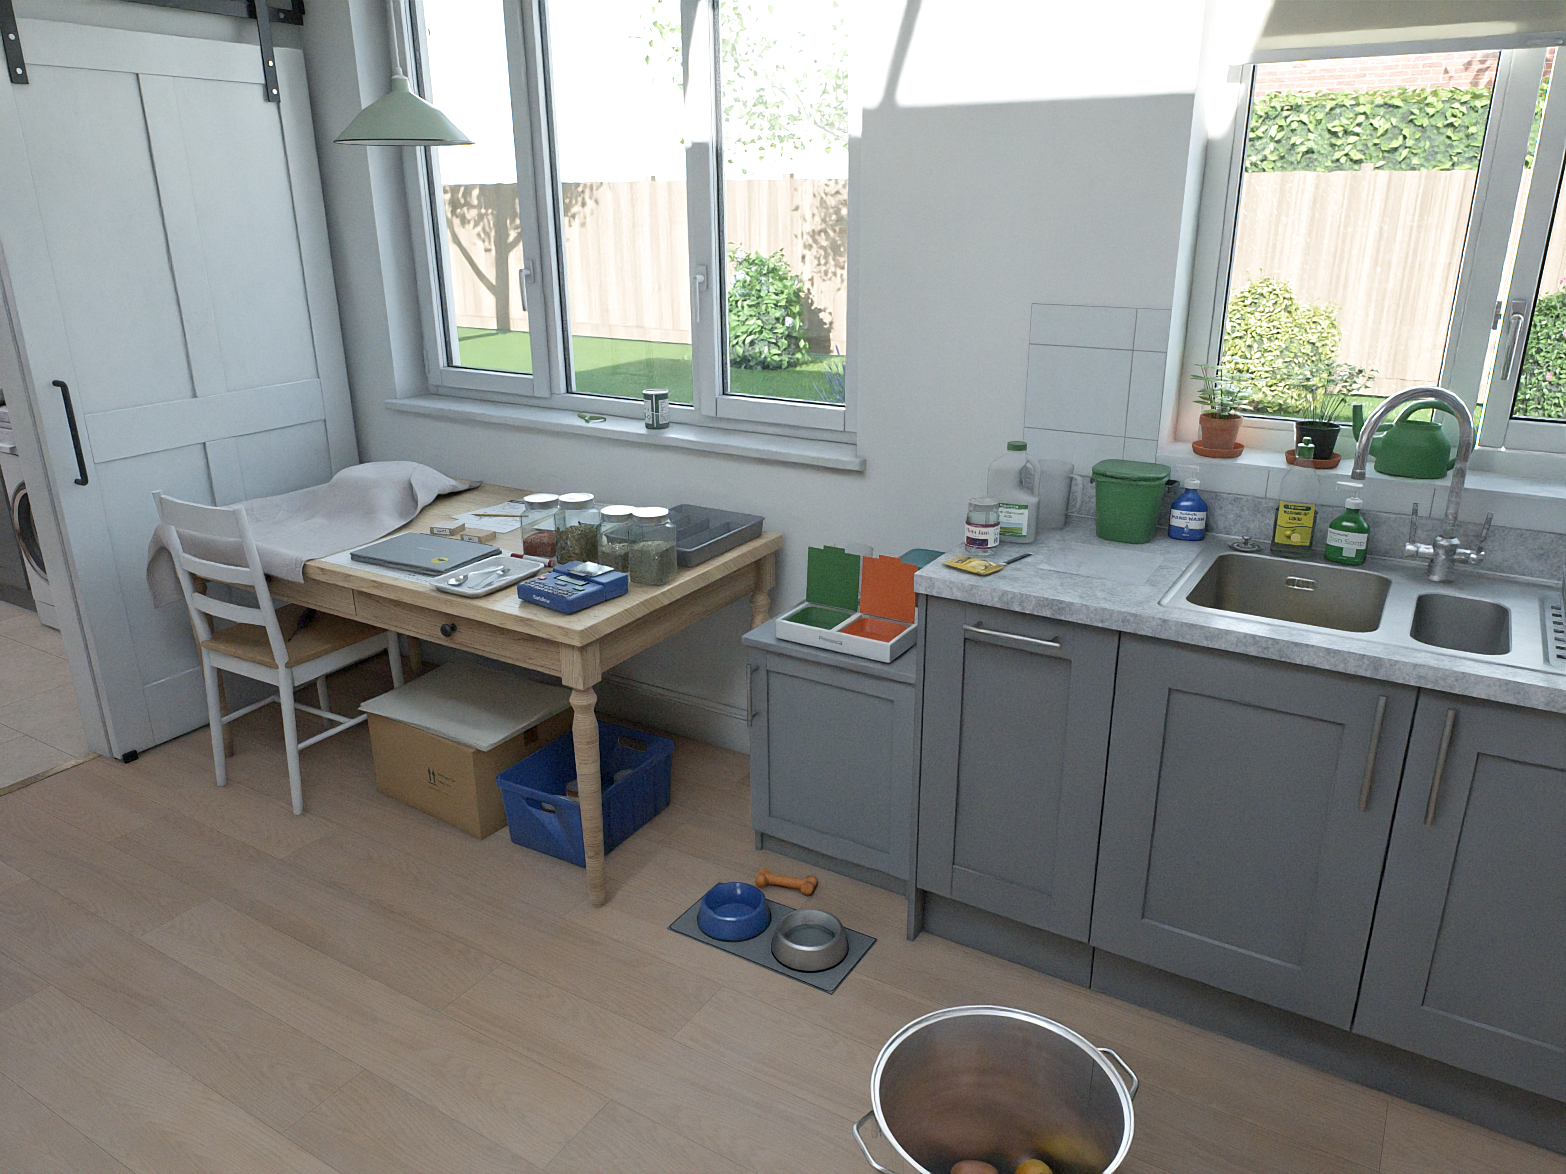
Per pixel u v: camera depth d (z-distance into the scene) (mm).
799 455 3018
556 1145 2035
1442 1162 1989
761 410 3217
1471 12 2115
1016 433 2716
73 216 3056
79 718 3717
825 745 2713
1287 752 2004
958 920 2555
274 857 2928
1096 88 2397
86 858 2928
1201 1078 2181
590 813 2616
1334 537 2302
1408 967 1995
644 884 2805
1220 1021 2280
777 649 2679
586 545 2812
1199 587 2234
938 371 2775
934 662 2332
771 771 2829
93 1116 2105
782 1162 1997
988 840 2400
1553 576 2200
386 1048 2269
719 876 2836
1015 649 2234
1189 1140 2038
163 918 2682
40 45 2911
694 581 2764
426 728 3015
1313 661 1911
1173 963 2239
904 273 2748
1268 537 2460
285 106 3517
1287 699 1970
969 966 2501
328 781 3307
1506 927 1896
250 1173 1980
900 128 2648
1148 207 2412
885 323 2813
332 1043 2283
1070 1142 1830
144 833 3042
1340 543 2296
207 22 3329
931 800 2438
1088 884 2293
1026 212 2550
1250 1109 2107
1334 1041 2164
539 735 3102
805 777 2775
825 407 3109
